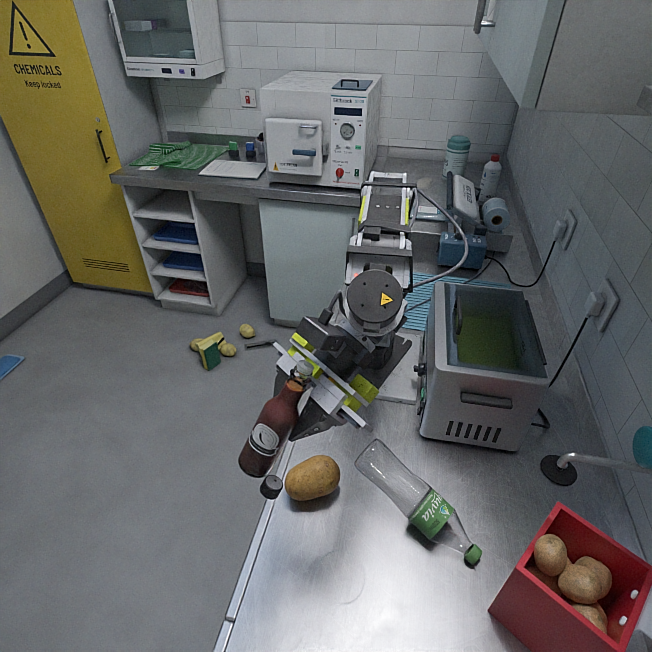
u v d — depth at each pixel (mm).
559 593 585
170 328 2593
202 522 1658
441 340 823
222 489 1767
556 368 1055
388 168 2204
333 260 2180
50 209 2515
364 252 517
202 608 1429
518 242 1573
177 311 2728
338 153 1871
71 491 1758
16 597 1453
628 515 701
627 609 531
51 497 1737
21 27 1917
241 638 617
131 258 2609
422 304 1256
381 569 691
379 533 736
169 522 1658
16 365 2326
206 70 2064
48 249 2738
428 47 2004
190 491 1759
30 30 1916
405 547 718
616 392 799
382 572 687
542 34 491
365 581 677
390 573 686
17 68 2037
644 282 757
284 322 2600
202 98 2374
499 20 854
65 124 2160
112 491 1758
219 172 2116
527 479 817
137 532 1627
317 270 2239
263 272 3016
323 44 2090
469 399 765
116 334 2547
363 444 878
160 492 1755
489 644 612
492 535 734
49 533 1623
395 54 2050
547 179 1424
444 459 851
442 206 1651
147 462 1865
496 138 2175
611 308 847
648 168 798
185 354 2411
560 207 1256
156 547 1584
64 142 2224
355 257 532
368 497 788
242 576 682
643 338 736
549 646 569
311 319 492
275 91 1774
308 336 485
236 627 628
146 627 1387
